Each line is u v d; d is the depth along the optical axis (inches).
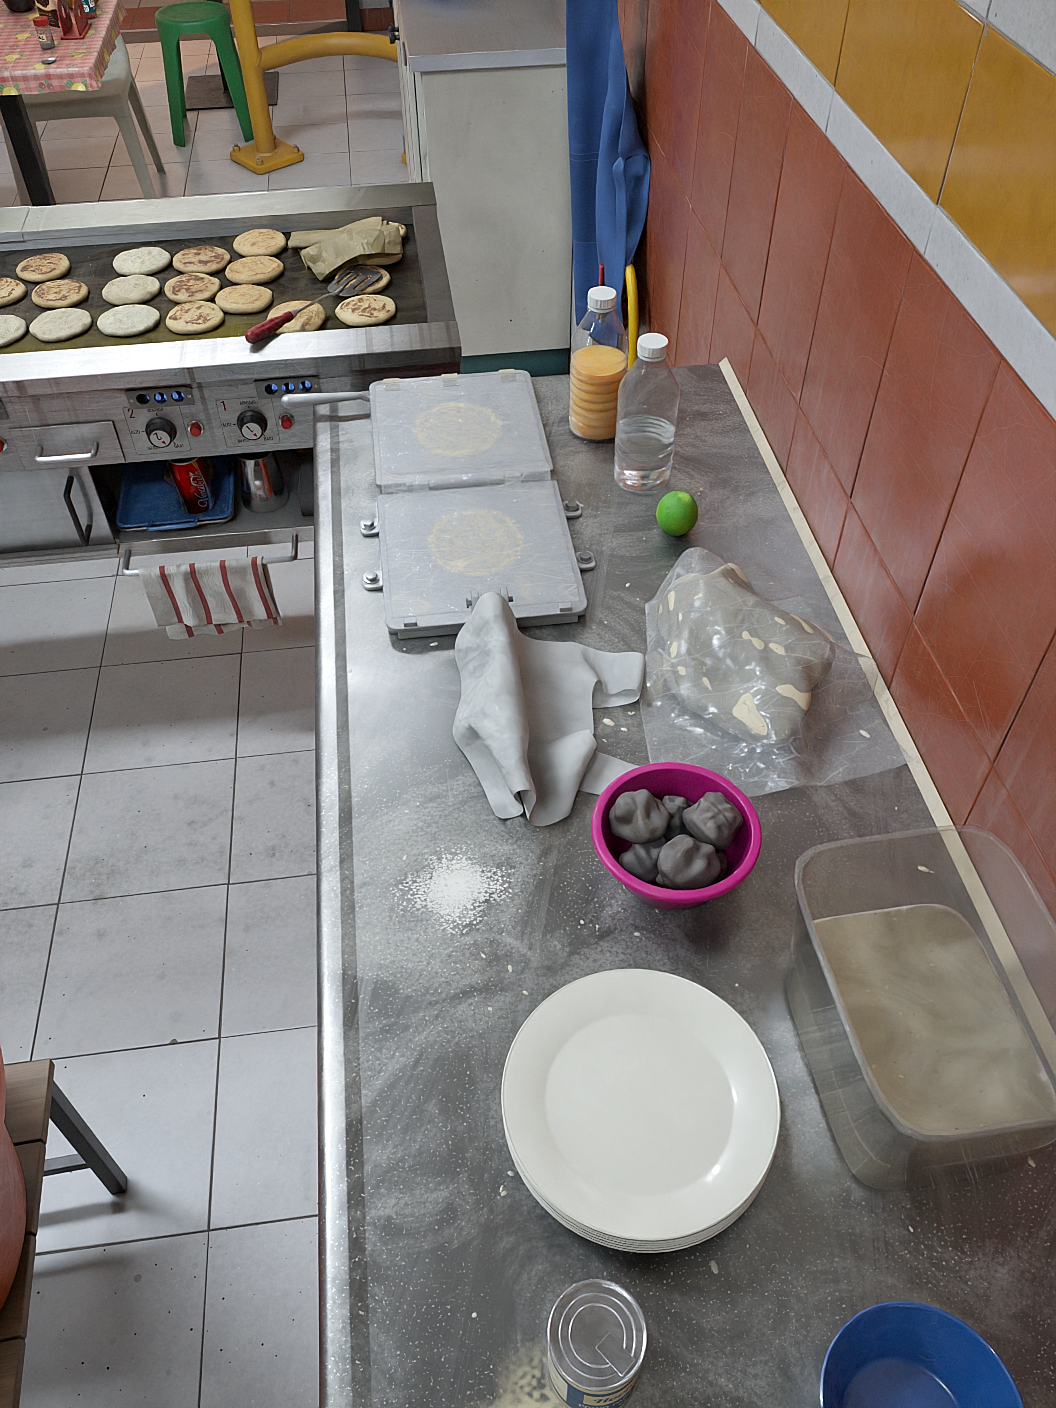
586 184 90.21
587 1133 35.90
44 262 79.16
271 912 84.45
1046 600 36.92
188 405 71.88
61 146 184.36
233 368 68.70
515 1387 32.37
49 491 76.97
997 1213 35.52
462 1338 33.24
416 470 61.32
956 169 39.85
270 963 81.52
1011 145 36.23
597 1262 34.64
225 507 83.24
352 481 62.12
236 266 78.78
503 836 45.64
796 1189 36.07
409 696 50.99
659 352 55.53
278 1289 66.71
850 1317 33.54
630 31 86.26
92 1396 63.03
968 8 38.06
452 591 54.54
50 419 71.31
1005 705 40.28
